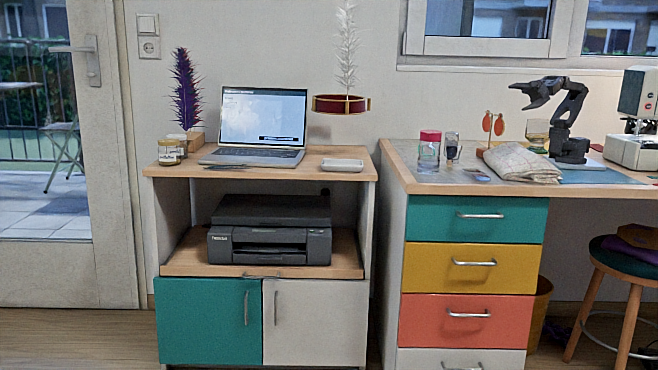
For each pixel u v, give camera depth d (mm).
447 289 1390
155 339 1883
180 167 1512
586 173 1440
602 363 1809
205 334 1626
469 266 1372
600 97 1878
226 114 1749
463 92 1866
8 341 1848
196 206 1975
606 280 2088
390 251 1611
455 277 1380
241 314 1608
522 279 1385
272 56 1822
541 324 1819
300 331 1628
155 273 1586
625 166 1507
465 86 1860
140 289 2060
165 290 1581
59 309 2072
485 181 1324
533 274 1381
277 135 1732
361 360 1661
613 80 1861
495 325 1423
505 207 1326
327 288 1587
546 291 1868
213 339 1632
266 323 1618
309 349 1647
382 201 1837
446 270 1374
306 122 1727
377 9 1782
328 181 1954
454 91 1865
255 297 1592
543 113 1892
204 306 1599
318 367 1735
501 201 1321
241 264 1622
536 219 1336
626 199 1991
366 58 1828
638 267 1478
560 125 1485
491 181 1326
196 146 1737
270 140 1733
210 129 1892
